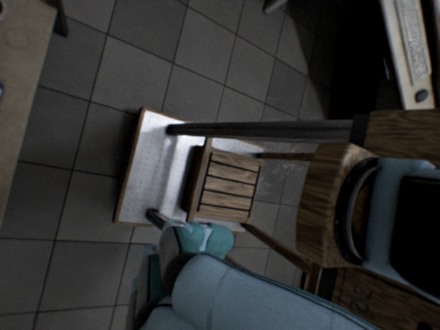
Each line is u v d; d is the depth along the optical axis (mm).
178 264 74
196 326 63
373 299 358
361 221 311
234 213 1173
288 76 1714
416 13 1194
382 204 296
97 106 1128
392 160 295
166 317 69
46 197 1056
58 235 1090
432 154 343
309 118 1855
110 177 1181
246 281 65
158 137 1113
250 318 57
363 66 2155
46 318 1091
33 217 1038
